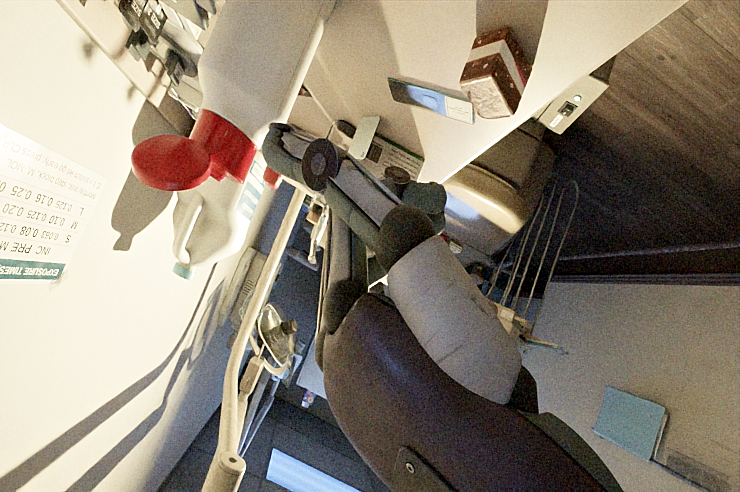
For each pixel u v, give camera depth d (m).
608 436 1.889
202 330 1.500
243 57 0.204
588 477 0.090
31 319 0.507
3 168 0.380
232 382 1.094
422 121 0.320
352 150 0.363
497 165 1.571
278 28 0.211
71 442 0.759
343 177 0.129
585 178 1.850
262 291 1.317
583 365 2.310
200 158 0.193
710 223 1.673
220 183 0.681
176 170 0.182
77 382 0.691
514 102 0.204
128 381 0.935
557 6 0.171
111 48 0.441
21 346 0.508
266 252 2.404
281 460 3.360
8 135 0.372
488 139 0.293
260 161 0.725
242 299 1.852
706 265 1.791
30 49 0.362
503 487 0.090
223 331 1.971
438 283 0.107
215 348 1.932
